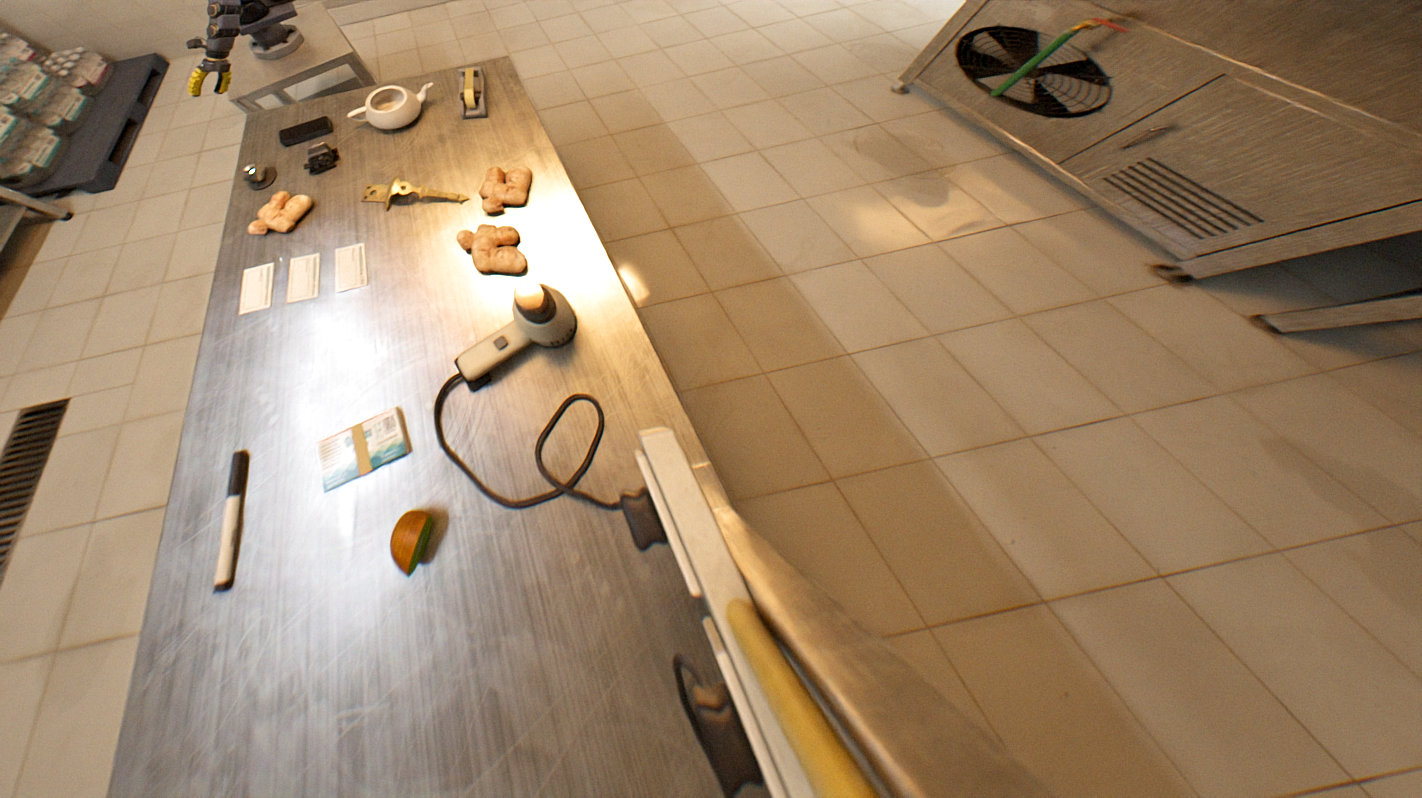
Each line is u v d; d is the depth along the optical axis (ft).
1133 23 3.368
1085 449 3.138
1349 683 2.377
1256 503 2.848
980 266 4.049
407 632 1.660
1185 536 2.803
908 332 3.785
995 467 3.146
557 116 6.189
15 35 7.912
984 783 0.479
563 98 6.418
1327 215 2.873
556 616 1.629
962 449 3.236
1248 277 3.677
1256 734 2.320
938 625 2.717
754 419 3.543
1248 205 3.175
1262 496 2.864
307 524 1.925
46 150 6.531
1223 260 3.393
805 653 0.760
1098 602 2.682
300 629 1.709
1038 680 2.531
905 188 4.670
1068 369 3.453
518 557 1.751
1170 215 3.586
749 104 5.794
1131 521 2.879
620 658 1.539
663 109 5.969
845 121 5.372
